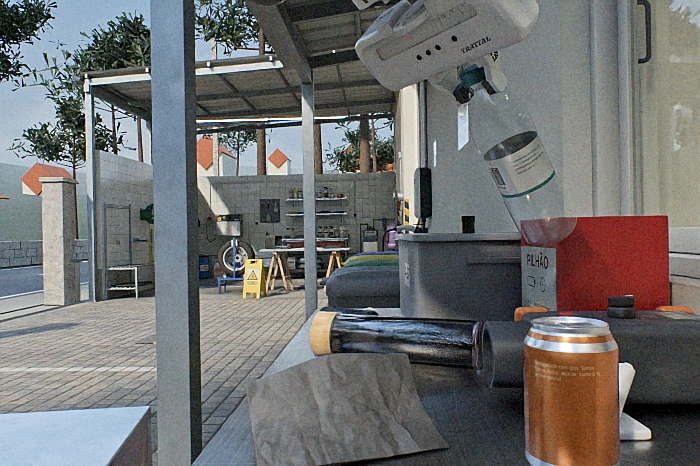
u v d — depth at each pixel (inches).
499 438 19.31
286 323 247.27
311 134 189.77
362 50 23.20
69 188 331.64
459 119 103.60
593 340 15.17
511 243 35.68
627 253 27.21
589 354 14.99
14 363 177.91
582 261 27.25
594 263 27.24
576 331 15.25
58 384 151.04
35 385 150.43
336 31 176.28
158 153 62.94
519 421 20.98
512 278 35.71
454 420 21.22
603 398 15.06
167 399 62.94
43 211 324.74
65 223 326.76
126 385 148.89
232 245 376.89
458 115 104.78
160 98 62.91
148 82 366.96
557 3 47.44
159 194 62.94
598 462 15.02
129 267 347.94
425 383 26.42
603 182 45.33
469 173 94.31
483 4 18.27
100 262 345.63
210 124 507.98
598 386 15.02
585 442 15.00
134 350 195.09
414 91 323.42
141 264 374.04
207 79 368.83
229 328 237.14
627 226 27.21
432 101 154.26
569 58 46.64
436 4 19.39
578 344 15.12
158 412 63.00
